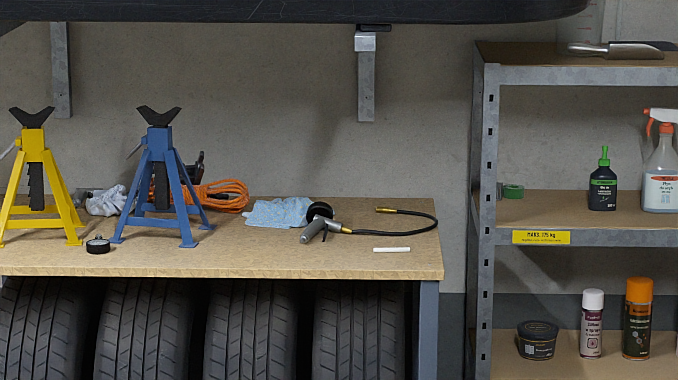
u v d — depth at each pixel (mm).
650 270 3628
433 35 3493
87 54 3525
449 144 3559
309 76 3525
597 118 3534
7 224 3167
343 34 3498
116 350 3116
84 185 3608
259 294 3217
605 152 3346
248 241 3207
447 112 3539
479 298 3277
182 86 3539
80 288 3239
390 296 3200
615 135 3543
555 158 3562
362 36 2695
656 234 3231
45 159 3177
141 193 3295
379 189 3592
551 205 3416
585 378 3333
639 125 3536
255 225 3329
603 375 3352
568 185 3578
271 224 3335
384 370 3088
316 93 3535
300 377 3596
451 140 3557
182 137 3571
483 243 3244
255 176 3592
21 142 3177
